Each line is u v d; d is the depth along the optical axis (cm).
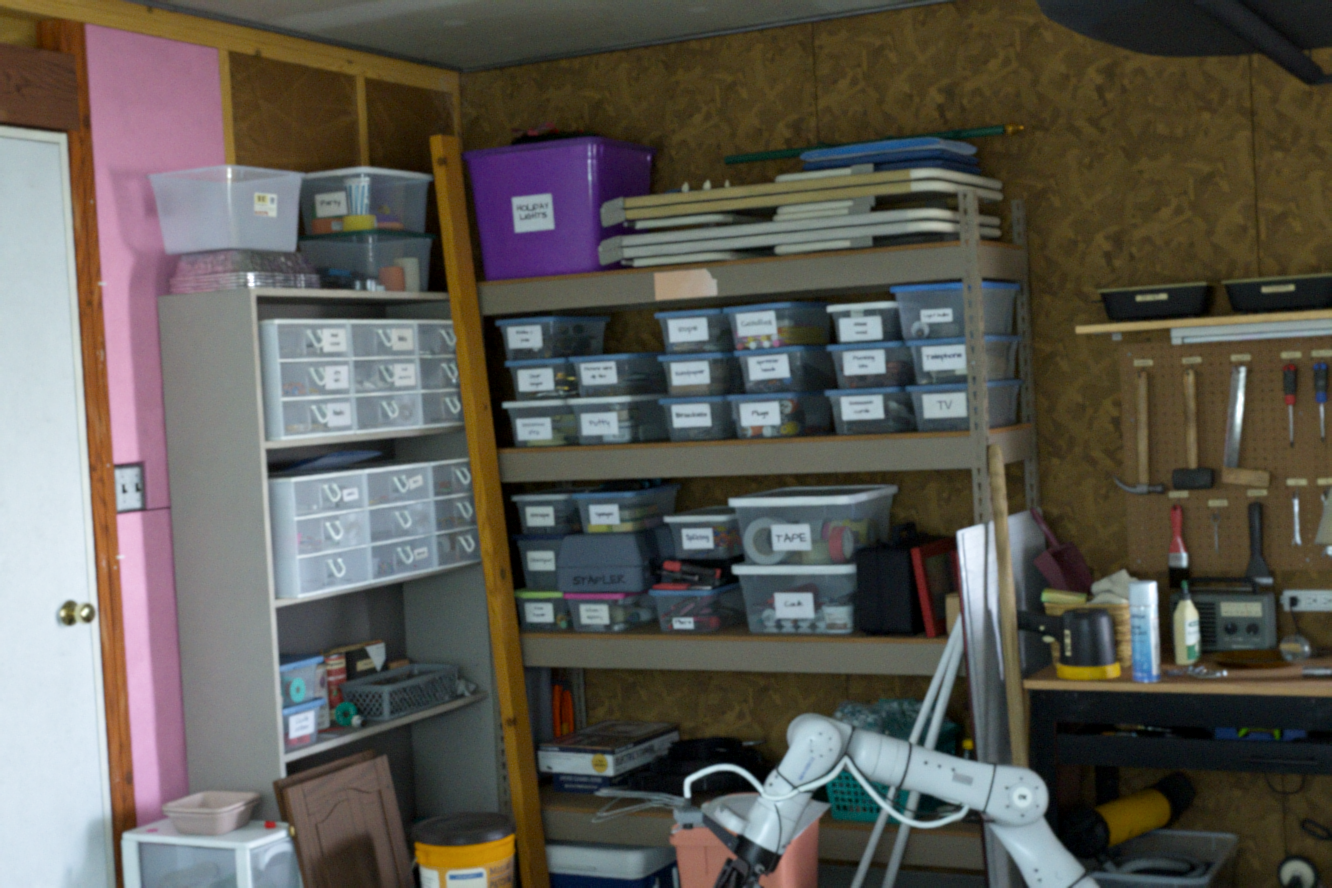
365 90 566.2
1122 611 471.5
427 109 593.8
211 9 492.4
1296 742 436.1
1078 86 517.8
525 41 563.0
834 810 513.7
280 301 505.0
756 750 557.0
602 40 568.4
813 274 503.8
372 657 536.2
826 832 510.7
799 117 555.6
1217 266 503.5
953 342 490.3
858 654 503.8
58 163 452.8
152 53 483.0
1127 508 515.4
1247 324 480.4
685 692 582.9
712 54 567.2
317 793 462.3
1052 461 526.7
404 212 536.9
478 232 556.8
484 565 540.9
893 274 493.6
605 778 561.5
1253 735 472.0
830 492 533.0
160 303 480.1
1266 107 495.7
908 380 513.4
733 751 549.0
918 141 488.2
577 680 596.8
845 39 547.8
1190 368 502.1
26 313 442.2
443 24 529.9
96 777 456.8
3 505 434.0
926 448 492.0
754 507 535.0
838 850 509.4
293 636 522.7
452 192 542.2
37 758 440.4
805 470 507.9
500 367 607.0
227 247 467.4
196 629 480.4
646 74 577.6
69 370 453.6
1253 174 498.0
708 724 579.9
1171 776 505.2
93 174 462.8
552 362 544.2
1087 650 460.5
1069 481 524.8
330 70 549.8
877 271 495.6
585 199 538.8
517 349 554.5
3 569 433.3
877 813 507.3
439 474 529.7
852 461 501.6
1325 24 263.6
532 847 541.0
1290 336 477.1
